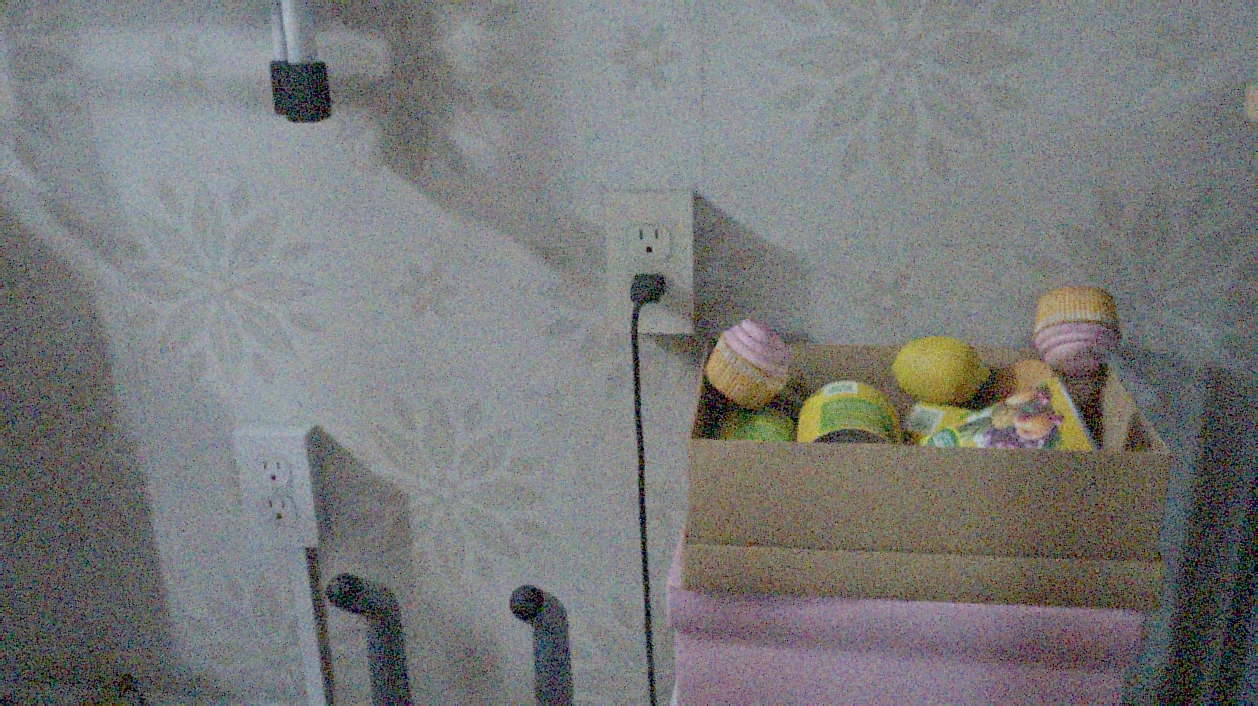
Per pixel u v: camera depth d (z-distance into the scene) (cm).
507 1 93.0
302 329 106.0
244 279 105.2
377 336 105.0
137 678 123.2
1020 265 93.5
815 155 93.2
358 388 107.1
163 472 113.7
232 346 107.7
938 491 77.1
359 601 90.8
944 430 80.8
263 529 110.2
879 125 91.6
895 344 97.4
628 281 95.9
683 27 91.5
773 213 95.3
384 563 113.2
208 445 111.8
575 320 101.3
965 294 95.1
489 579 111.9
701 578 81.0
